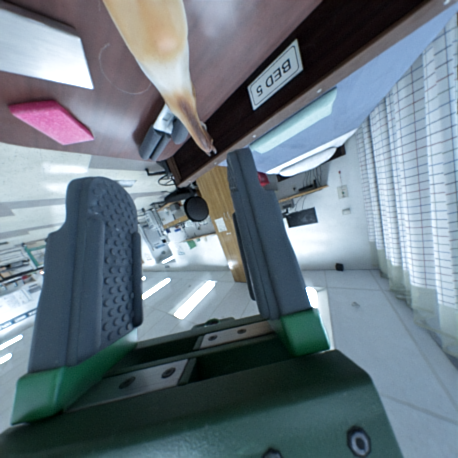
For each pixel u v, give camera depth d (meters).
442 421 0.809
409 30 0.215
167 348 0.062
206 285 3.534
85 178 0.055
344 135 1.206
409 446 0.774
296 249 2.640
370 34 0.219
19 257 4.554
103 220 0.055
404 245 1.247
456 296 0.842
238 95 0.346
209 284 3.554
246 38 0.213
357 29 0.223
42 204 1.807
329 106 0.577
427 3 0.184
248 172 0.052
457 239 0.761
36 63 0.156
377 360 1.145
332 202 2.082
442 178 0.748
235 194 0.051
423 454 0.742
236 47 0.220
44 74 0.166
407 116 0.858
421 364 1.043
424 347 1.123
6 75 0.164
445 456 0.719
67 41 0.148
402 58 0.460
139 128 0.308
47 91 0.191
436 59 0.612
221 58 0.228
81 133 0.256
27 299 5.313
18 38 0.136
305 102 0.306
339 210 2.071
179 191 1.775
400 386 0.980
